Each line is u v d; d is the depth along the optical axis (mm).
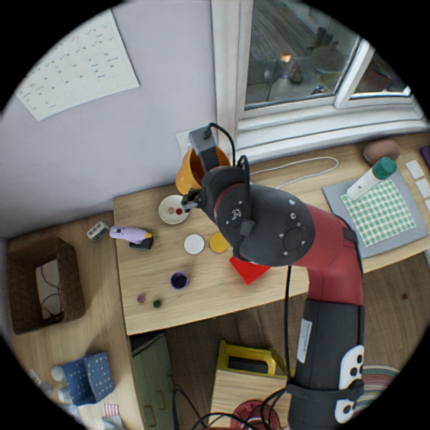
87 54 366
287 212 208
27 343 833
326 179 887
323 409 218
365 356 1368
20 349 823
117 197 916
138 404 752
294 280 766
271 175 906
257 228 212
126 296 781
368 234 788
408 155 907
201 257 812
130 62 416
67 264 847
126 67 419
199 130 325
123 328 846
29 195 736
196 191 446
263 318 1509
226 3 333
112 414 733
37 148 552
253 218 216
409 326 1396
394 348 1359
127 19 329
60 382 778
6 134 464
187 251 817
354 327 242
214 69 478
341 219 290
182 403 1353
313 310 277
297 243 215
